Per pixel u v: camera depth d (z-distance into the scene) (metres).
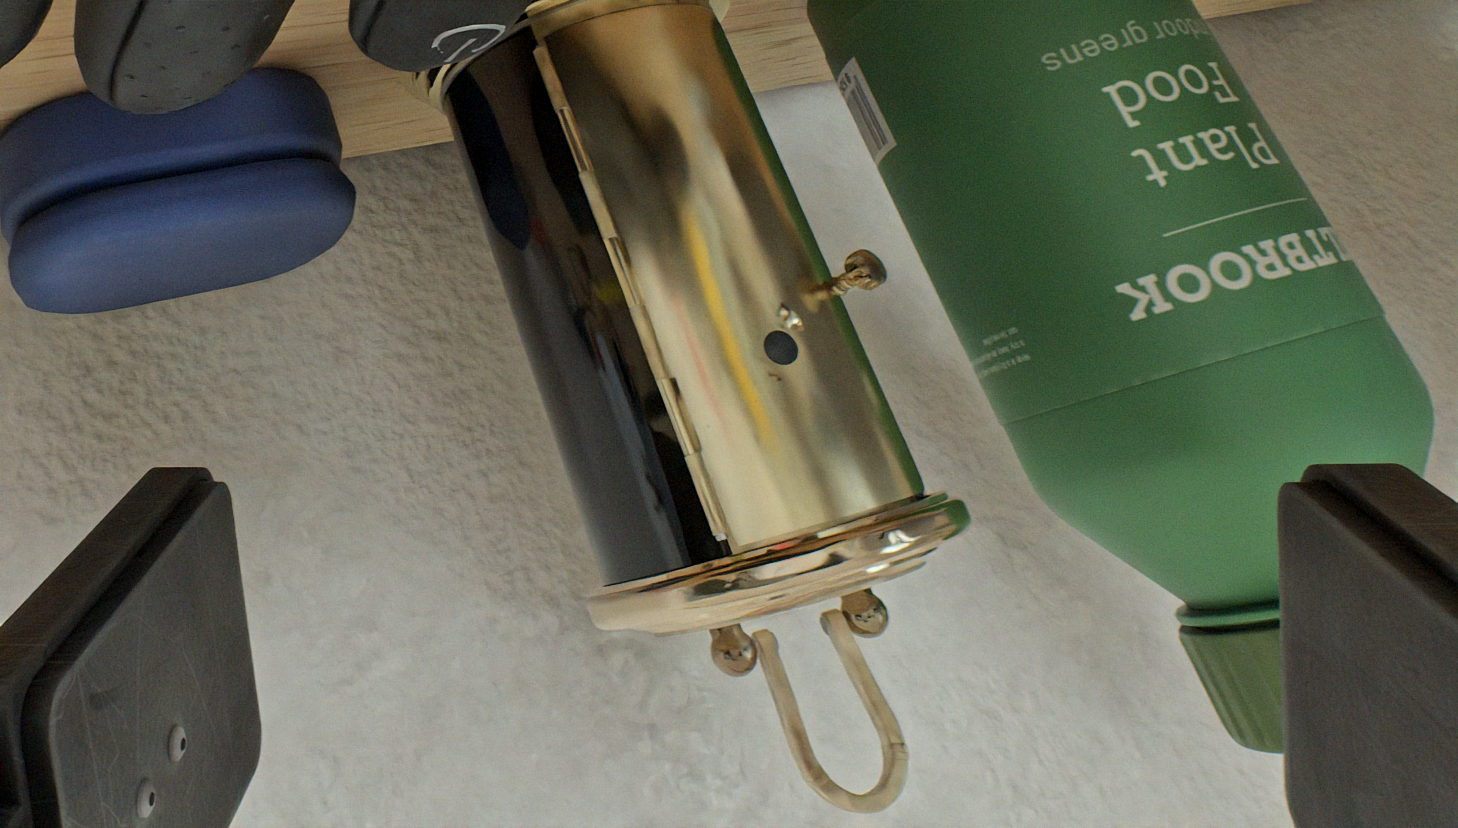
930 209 0.209
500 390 0.262
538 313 0.176
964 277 0.204
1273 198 0.183
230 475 0.241
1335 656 0.087
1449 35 0.383
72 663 0.085
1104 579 0.273
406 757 0.226
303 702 0.226
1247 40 0.362
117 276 0.203
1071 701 0.259
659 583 0.153
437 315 0.266
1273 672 0.176
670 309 0.161
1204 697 0.266
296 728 0.224
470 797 0.225
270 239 0.207
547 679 0.237
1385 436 0.171
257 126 0.197
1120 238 0.185
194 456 0.241
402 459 0.250
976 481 0.277
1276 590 0.177
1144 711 0.262
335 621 0.233
